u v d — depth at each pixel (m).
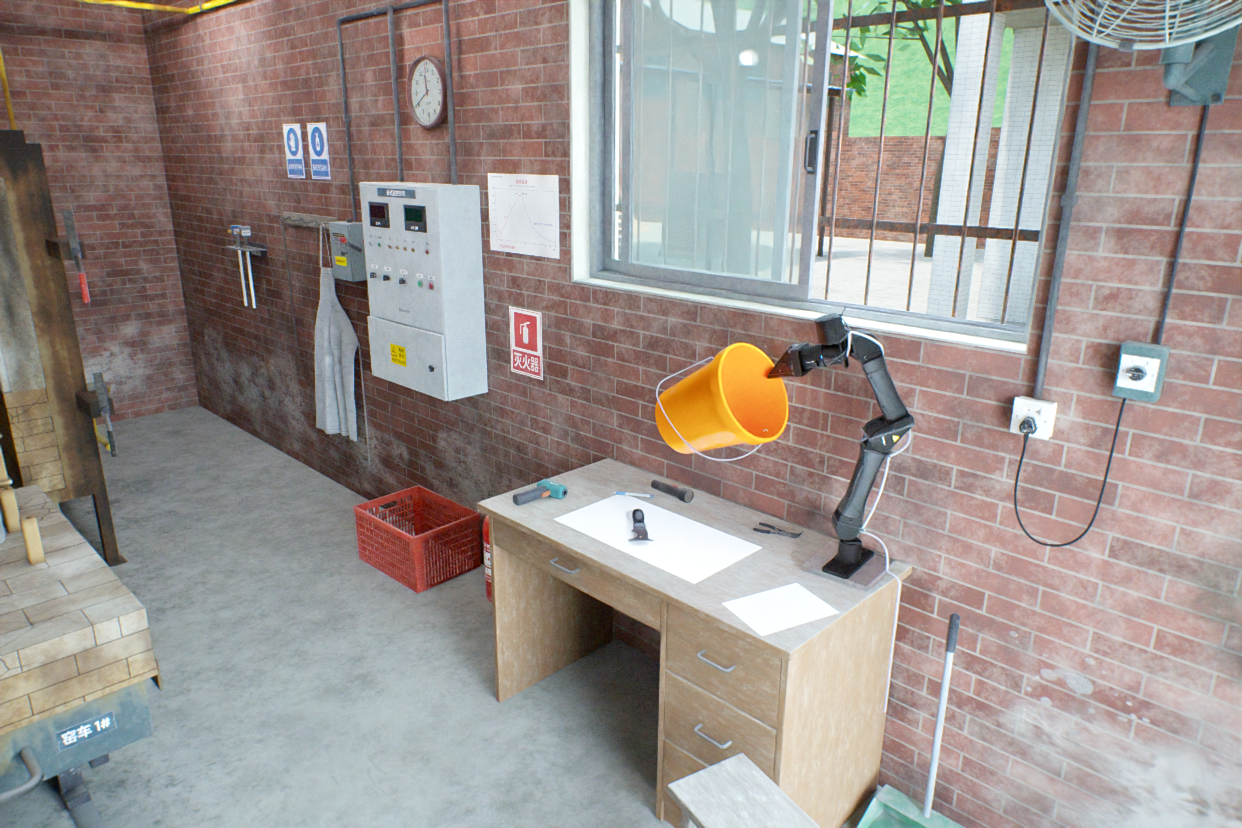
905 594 2.340
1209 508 1.775
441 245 3.262
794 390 2.463
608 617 3.241
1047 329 1.908
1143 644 1.924
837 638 2.095
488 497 3.749
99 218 5.593
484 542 3.511
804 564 2.264
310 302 4.617
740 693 2.067
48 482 3.616
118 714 2.363
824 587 2.176
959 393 2.111
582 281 3.024
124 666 2.322
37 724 2.219
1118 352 1.837
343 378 4.339
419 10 3.370
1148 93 1.701
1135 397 1.791
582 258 3.065
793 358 2.105
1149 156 1.722
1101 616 1.978
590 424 3.148
